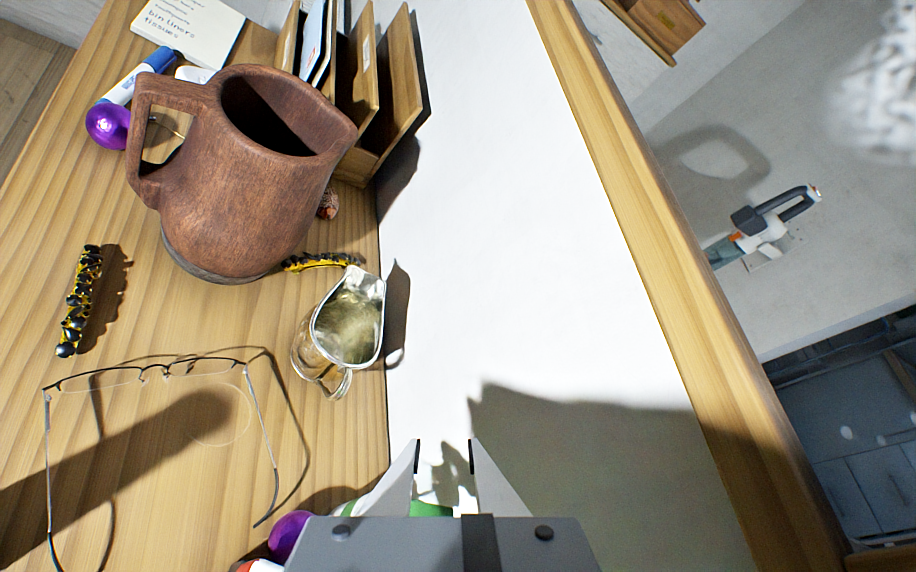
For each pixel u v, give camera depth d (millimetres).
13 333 329
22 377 319
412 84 563
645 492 250
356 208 611
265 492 377
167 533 325
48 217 381
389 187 628
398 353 503
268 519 368
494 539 145
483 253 421
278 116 407
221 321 426
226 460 371
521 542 146
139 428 346
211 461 365
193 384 385
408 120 550
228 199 352
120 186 431
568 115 371
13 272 347
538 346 339
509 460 336
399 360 498
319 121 396
